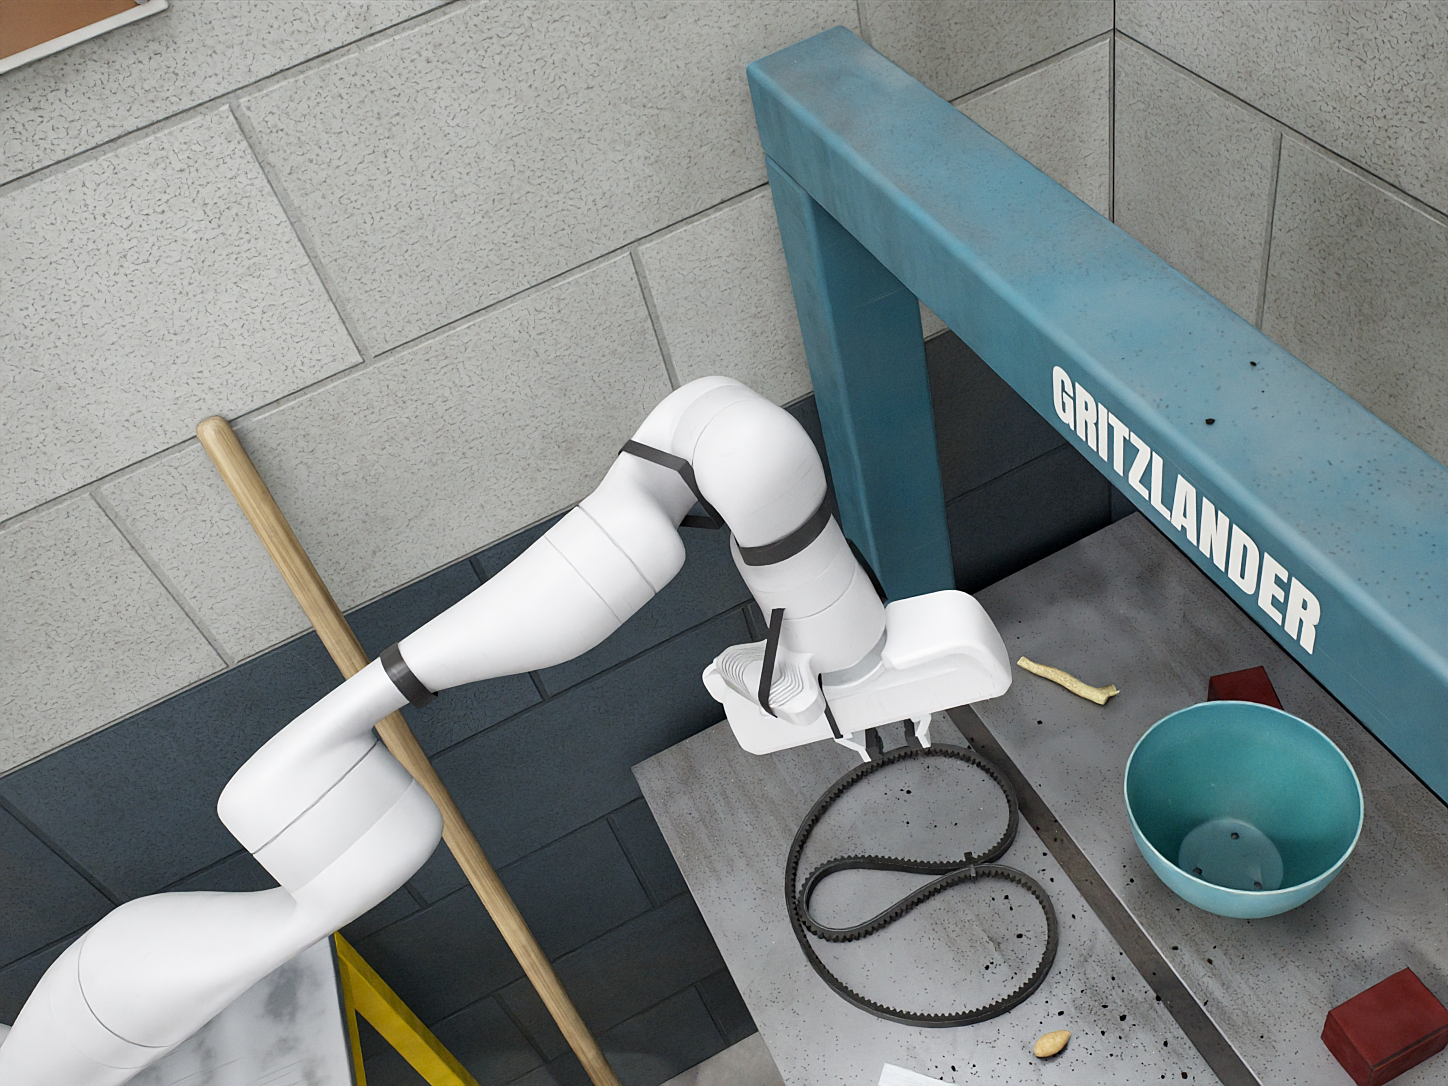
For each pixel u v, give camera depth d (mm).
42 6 769
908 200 764
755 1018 1152
